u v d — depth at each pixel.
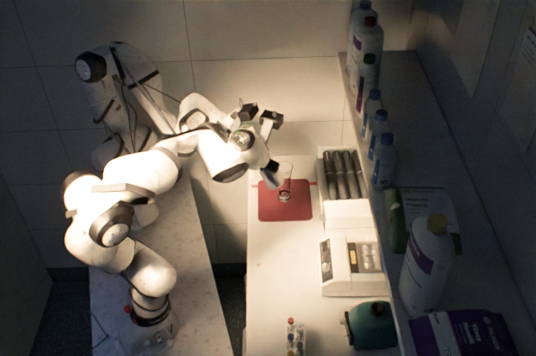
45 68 2.026
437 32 1.632
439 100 1.637
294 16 1.911
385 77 1.757
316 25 1.936
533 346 1.032
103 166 1.887
